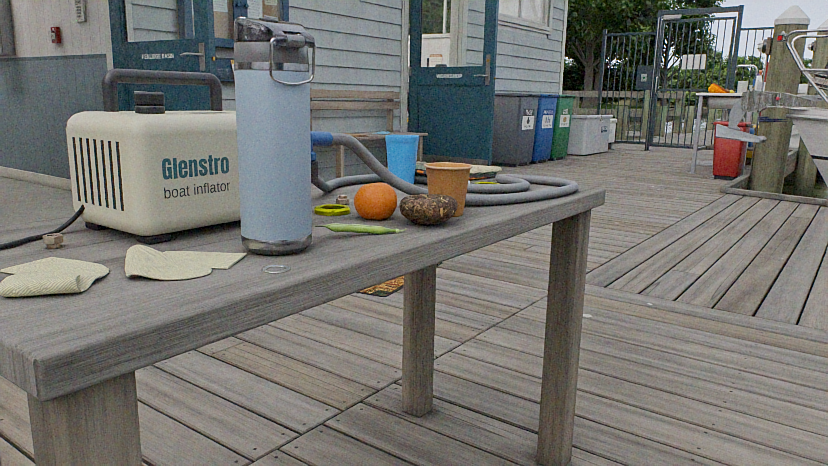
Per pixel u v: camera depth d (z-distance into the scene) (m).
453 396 1.710
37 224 0.834
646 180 6.450
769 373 1.894
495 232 0.924
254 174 0.672
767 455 1.453
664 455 1.445
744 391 1.773
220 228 0.833
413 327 1.551
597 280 2.836
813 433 1.556
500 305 2.468
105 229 0.813
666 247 3.549
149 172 0.711
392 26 6.212
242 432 1.506
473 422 1.573
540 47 8.865
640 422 1.590
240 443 1.459
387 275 0.724
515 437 1.508
